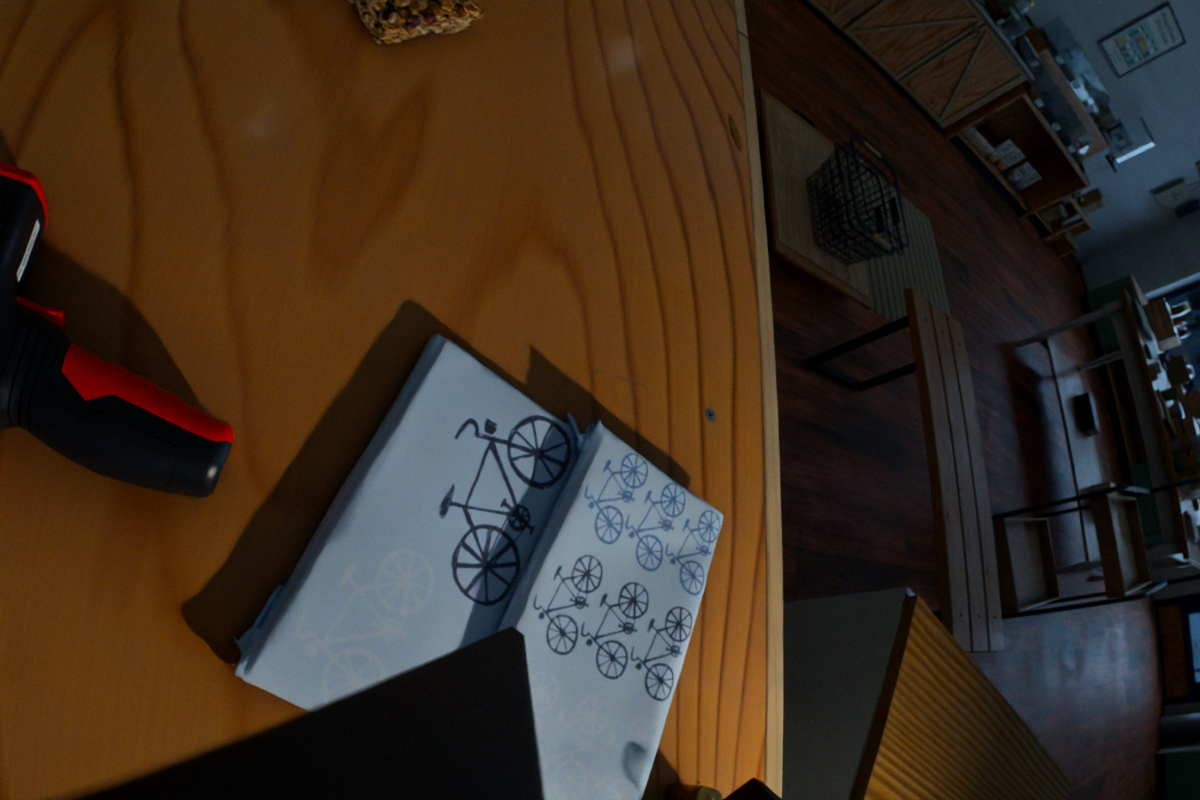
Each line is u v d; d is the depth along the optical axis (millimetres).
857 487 2229
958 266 3549
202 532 227
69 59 228
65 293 213
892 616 890
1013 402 3501
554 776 269
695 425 410
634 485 343
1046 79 3900
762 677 383
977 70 3681
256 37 295
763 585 406
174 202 251
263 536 242
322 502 261
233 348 254
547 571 301
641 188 446
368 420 285
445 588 276
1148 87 4024
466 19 380
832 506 2108
